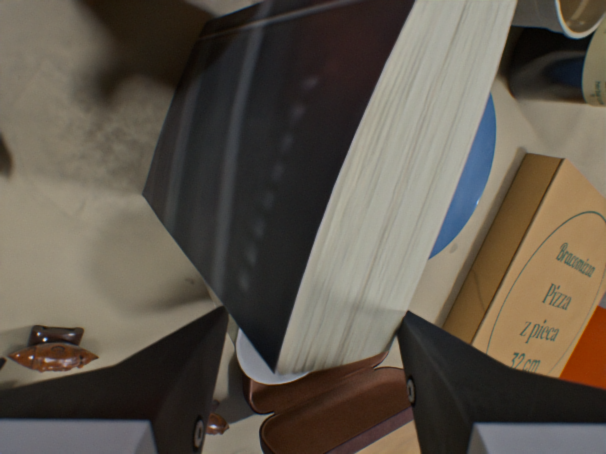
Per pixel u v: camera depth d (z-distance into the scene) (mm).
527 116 424
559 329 572
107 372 84
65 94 198
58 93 196
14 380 230
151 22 207
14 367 227
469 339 443
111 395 75
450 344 98
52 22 186
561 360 624
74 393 76
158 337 271
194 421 92
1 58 180
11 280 212
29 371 233
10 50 181
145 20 206
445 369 85
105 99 208
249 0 230
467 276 463
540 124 443
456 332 457
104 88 206
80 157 210
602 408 72
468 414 71
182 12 214
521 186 440
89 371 84
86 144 210
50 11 184
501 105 393
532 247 437
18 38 181
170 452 76
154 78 217
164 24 211
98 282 237
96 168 216
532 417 70
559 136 474
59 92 196
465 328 450
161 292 262
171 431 77
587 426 65
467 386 78
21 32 181
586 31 281
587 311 613
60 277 225
